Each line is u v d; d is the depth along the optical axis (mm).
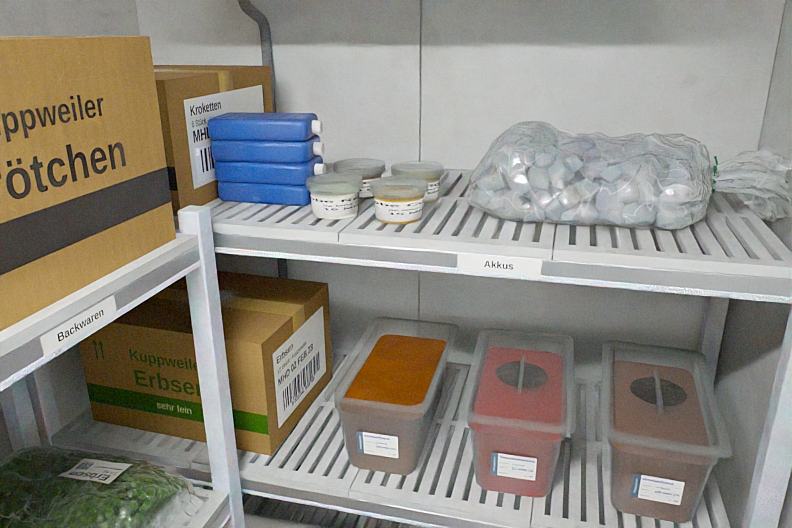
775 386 826
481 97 1267
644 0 1138
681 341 1328
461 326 1447
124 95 749
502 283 1387
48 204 652
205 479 1121
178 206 973
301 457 1131
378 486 1054
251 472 1089
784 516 897
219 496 1034
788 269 757
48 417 1180
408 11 1248
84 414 1256
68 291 688
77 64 674
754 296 776
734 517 1125
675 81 1169
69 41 661
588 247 828
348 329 1527
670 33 1145
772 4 1091
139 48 768
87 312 693
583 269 821
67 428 1212
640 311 1329
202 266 907
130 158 769
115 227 753
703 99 1167
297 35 1321
